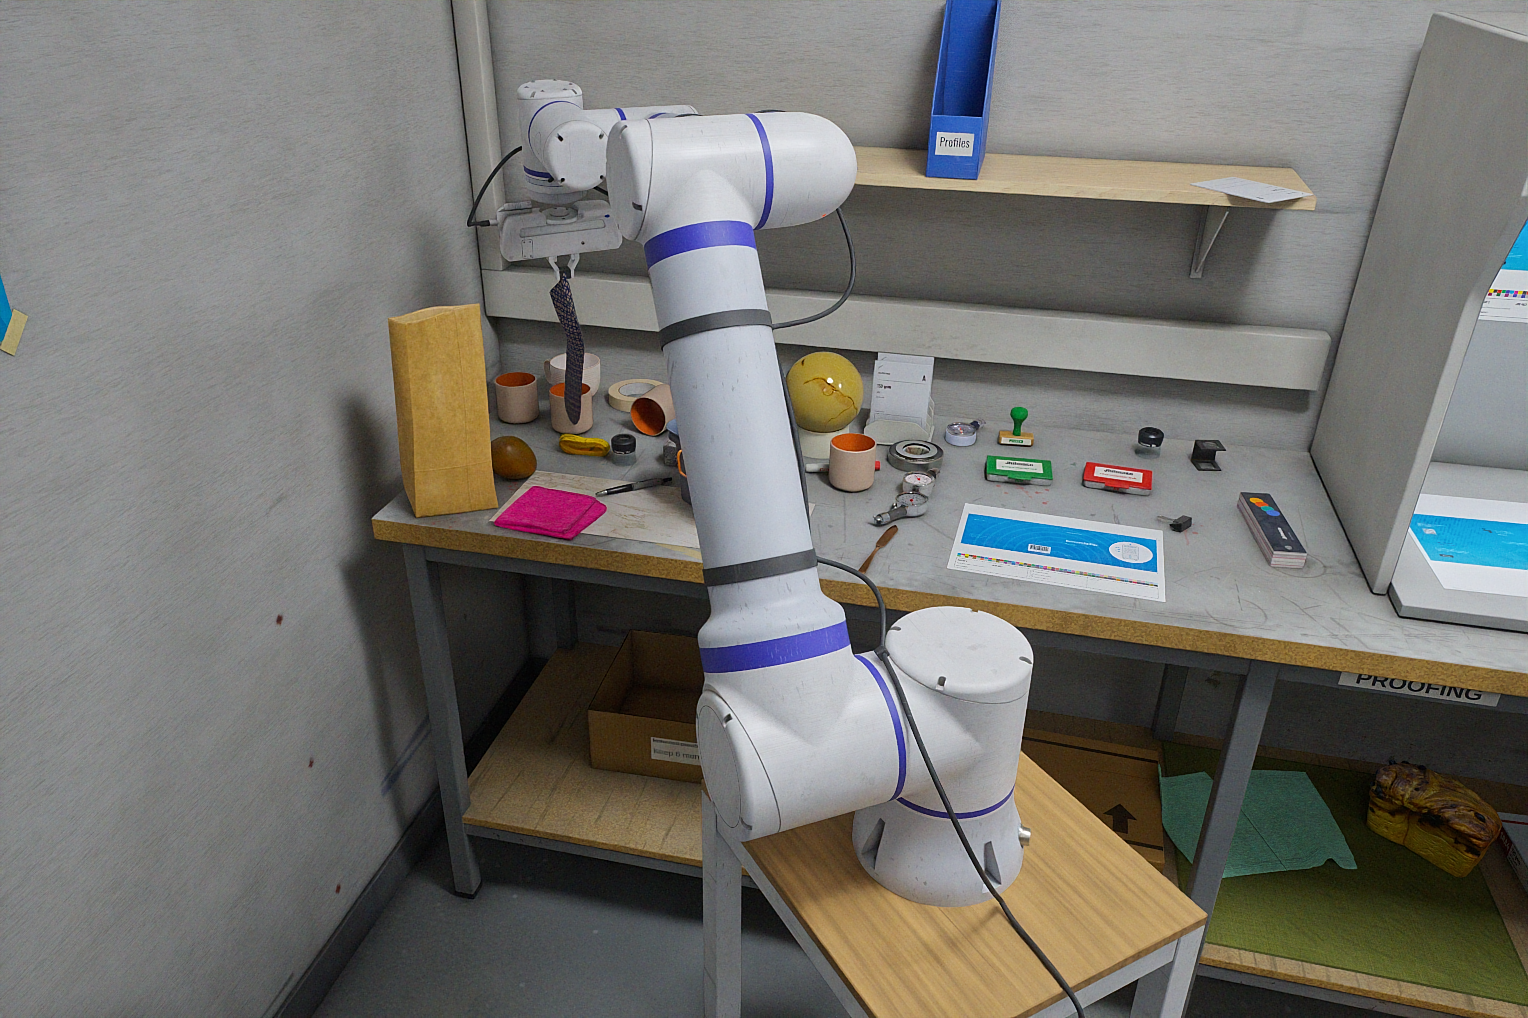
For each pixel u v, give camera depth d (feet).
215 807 5.709
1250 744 5.654
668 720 7.309
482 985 6.979
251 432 5.620
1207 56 6.331
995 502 6.406
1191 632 5.337
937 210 7.042
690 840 7.061
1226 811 5.868
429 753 7.906
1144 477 6.575
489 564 6.255
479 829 7.255
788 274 7.450
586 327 7.966
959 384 7.525
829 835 4.475
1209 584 5.662
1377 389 5.888
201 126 5.051
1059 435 7.220
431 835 8.021
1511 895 6.788
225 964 5.955
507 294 7.807
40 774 4.615
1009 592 5.572
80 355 4.549
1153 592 5.586
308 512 6.163
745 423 3.769
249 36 5.287
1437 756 7.972
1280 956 6.357
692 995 6.928
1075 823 4.553
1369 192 6.458
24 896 4.619
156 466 5.022
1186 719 8.300
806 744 3.682
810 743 3.685
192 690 5.431
